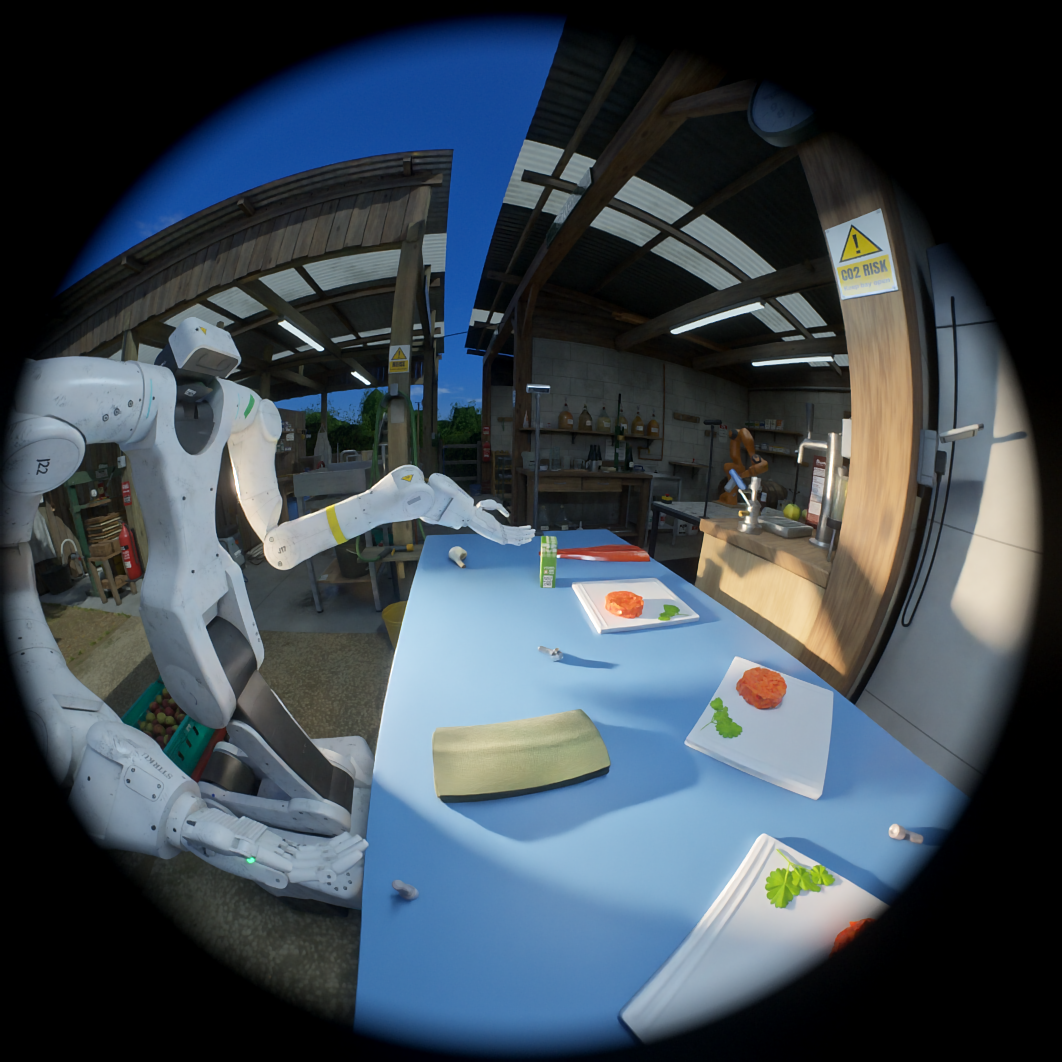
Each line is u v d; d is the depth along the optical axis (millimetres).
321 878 108
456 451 7725
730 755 298
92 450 1717
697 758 320
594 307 3391
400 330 1519
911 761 135
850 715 281
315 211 1037
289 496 4521
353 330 4018
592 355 3571
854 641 393
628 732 388
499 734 371
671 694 454
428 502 652
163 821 64
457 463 7272
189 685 273
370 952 82
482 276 3243
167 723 546
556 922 134
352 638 1886
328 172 846
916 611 356
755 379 3972
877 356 270
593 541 1271
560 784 305
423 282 2051
